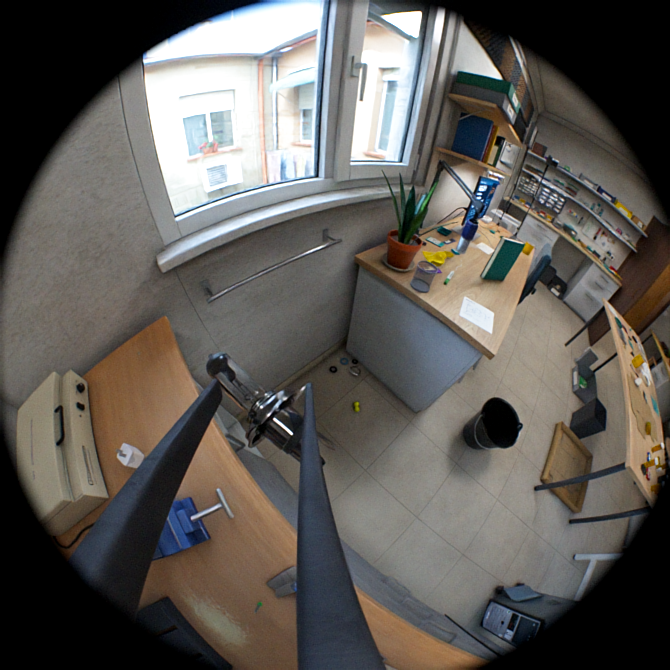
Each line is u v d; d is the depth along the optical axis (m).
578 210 1.741
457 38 0.258
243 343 0.818
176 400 0.346
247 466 0.501
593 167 1.161
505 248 0.783
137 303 0.408
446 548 0.795
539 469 1.030
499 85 0.361
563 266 2.407
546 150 1.517
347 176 0.626
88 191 0.175
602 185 1.203
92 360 0.359
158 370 0.376
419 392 1.141
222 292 0.532
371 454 1.119
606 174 1.052
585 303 2.032
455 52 0.325
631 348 0.833
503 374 1.495
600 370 1.629
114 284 0.332
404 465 1.088
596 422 0.942
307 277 0.847
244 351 0.851
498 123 0.651
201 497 0.256
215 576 0.182
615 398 1.384
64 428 0.194
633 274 1.216
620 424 1.174
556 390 1.428
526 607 0.326
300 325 1.030
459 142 0.737
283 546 0.232
